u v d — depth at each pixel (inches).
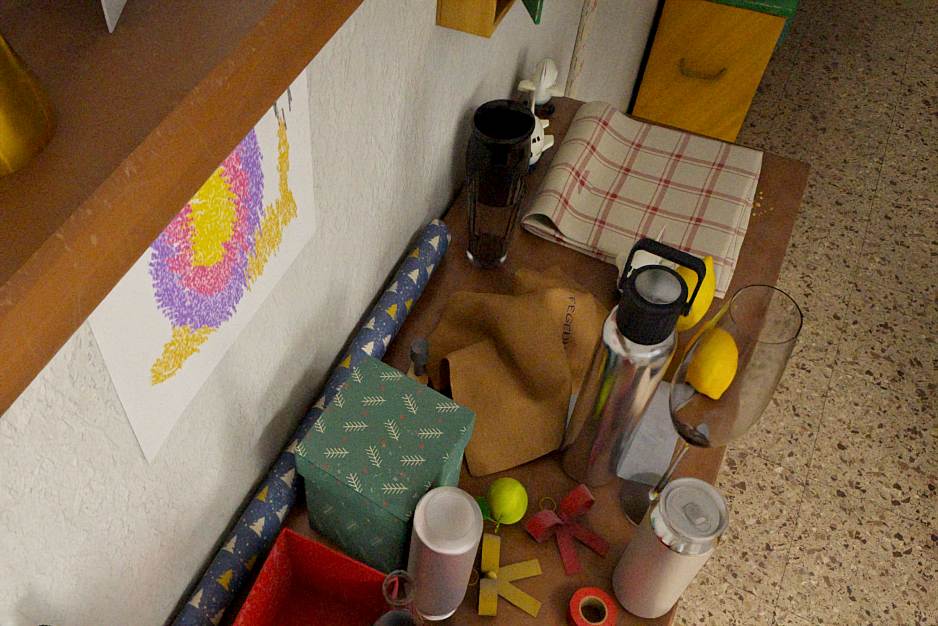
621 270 31.89
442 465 24.07
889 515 66.07
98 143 6.89
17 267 6.10
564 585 26.68
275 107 20.41
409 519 23.23
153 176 7.01
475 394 29.56
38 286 6.21
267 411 27.39
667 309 21.78
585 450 27.18
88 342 17.06
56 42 7.87
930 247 81.81
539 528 27.02
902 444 69.60
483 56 34.73
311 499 26.86
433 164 33.94
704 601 63.41
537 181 37.90
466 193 37.87
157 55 7.58
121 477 20.30
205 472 24.69
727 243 34.18
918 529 65.19
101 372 17.88
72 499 18.68
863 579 63.28
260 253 22.59
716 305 32.77
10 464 16.21
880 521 65.85
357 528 26.01
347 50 22.95
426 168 33.29
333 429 25.14
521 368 30.39
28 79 6.77
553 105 40.13
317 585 26.76
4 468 16.09
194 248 19.41
